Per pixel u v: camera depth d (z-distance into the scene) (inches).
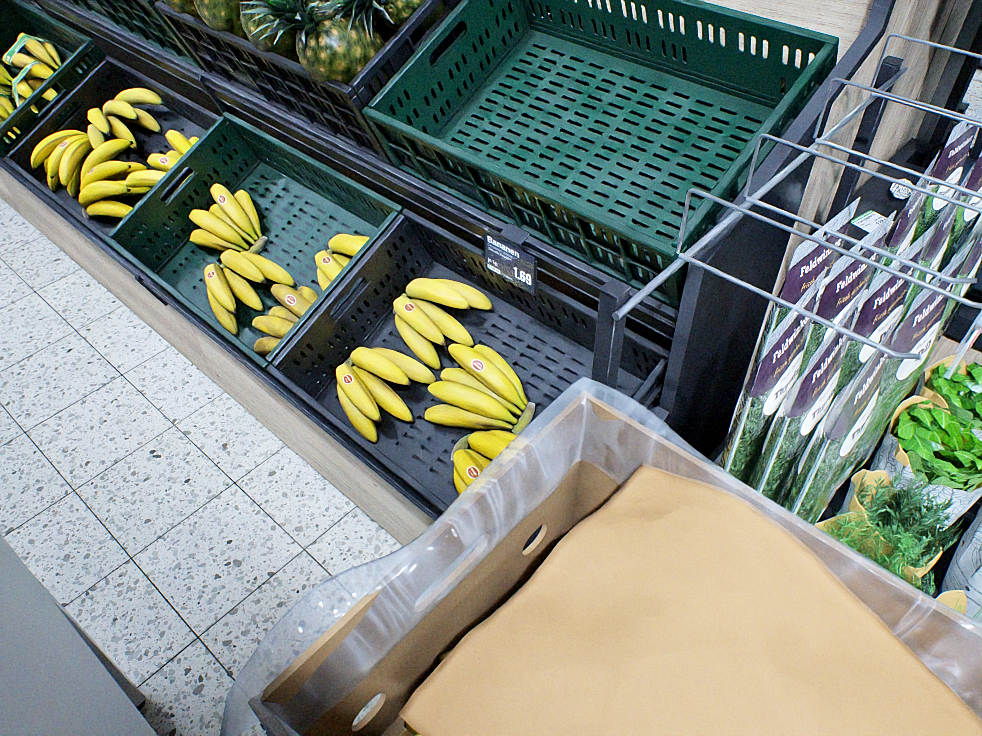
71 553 72.84
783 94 45.25
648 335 50.56
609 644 21.21
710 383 48.91
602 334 27.60
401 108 50.48
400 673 26.10
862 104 35.96
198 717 61.73
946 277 26.60
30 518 75.84
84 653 27.19
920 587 35.32
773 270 47.20
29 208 100.87
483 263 53.07
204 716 61.77
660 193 47.07
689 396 46.68
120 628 67.32
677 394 44.34
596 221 39.43
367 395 52.92
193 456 80.77
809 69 39.57
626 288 26.27
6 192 105.78
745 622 21.47
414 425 54.98
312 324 54.04
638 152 48.38
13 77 93.79
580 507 31.63
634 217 46.28
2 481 79.14
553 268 47.12
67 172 75.72
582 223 41.45
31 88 85.90
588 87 52.13
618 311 26.10
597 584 22.86
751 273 43.98
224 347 63.48
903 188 51.31
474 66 53.78
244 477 78.62
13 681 10.95
